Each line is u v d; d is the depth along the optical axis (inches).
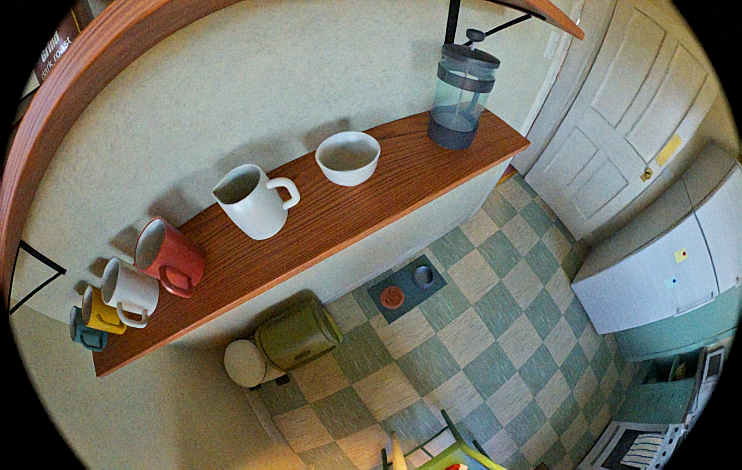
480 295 49.60
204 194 11.53
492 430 31.47
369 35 9.12
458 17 9.60
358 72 11.09
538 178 61.93
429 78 13.98
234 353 30.00
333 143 12.16
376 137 14.96
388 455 30.54
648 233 21.73
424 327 46.54
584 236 55.51
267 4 5.16
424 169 13.33
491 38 12.14
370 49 10.00
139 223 8.91
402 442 32.39
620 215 38.54
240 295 9.52
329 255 11.15
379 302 49.63
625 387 24.38
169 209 10.23
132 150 5.95
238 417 26.48
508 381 37.86
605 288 34.11
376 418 35.94
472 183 39.37
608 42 14.68
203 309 9.00
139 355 6.93
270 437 29.16
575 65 28.91
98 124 3.34
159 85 4.98
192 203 11.31
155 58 3.83
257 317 34.09
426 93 15.25
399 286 51.45
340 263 34.59
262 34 6.40
